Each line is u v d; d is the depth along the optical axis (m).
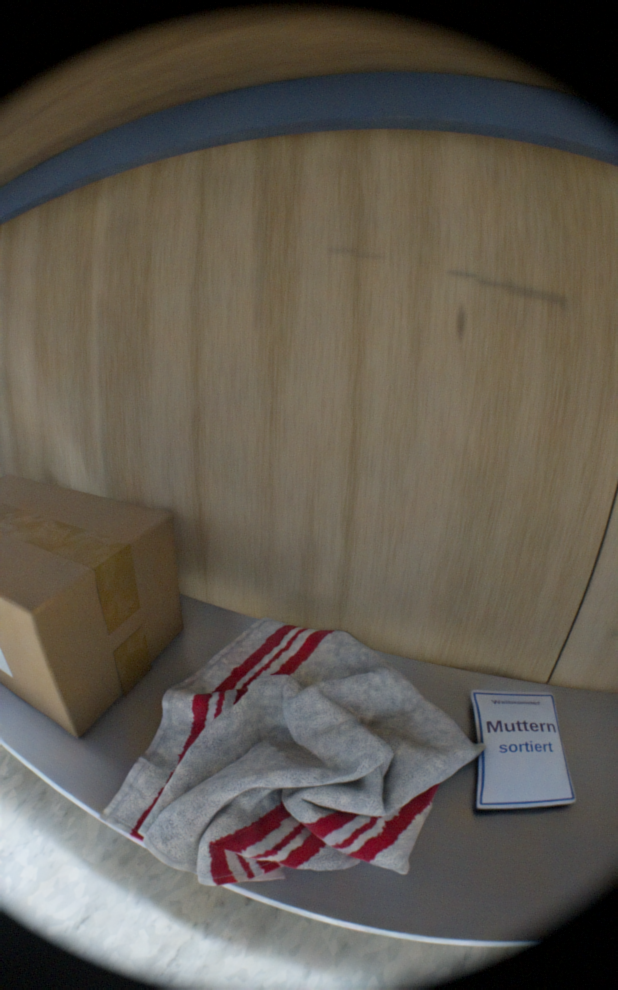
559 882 0.201
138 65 0.219
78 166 0.386
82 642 0.344
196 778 0.307
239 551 0.585
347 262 0.409
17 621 0.302
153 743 0.353
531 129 0.225
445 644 0.517
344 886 0.236
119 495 0.638
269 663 0.467
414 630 0.527
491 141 0.299
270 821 0.277
